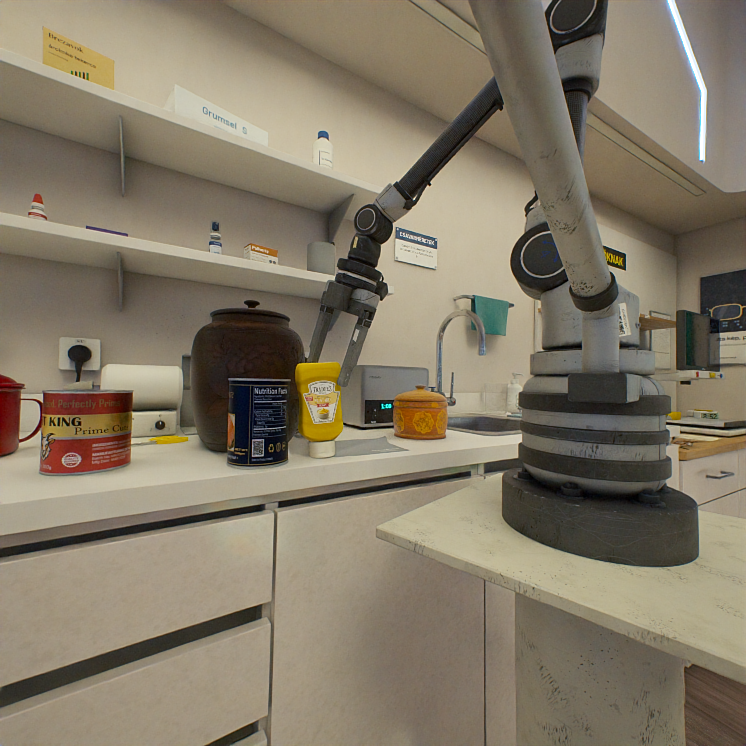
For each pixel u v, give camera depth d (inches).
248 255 36.41
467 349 59.81
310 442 22.24
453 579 25.46
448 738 24.99
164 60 37.79
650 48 61.53
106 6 35.43
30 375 32.14
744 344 88.44
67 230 27.28
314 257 39.71
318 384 21.96
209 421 22.70
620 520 12.71
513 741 28.36
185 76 38.75
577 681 13.64
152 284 36.86
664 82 64.23
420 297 54.80
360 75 49.58
